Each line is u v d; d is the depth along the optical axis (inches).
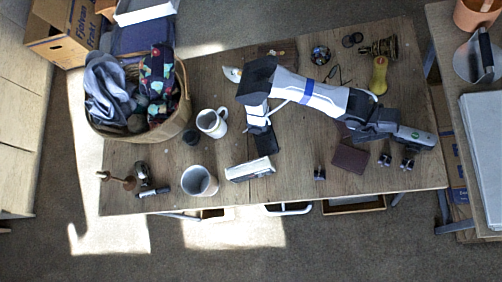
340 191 42.44
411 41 45.34
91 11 95.43
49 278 82.99
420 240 63.54
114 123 49.62
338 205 69.25
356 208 68.14
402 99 43.52
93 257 81.27
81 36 90.35
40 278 83.71
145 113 53.40
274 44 48.30
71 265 82.31
